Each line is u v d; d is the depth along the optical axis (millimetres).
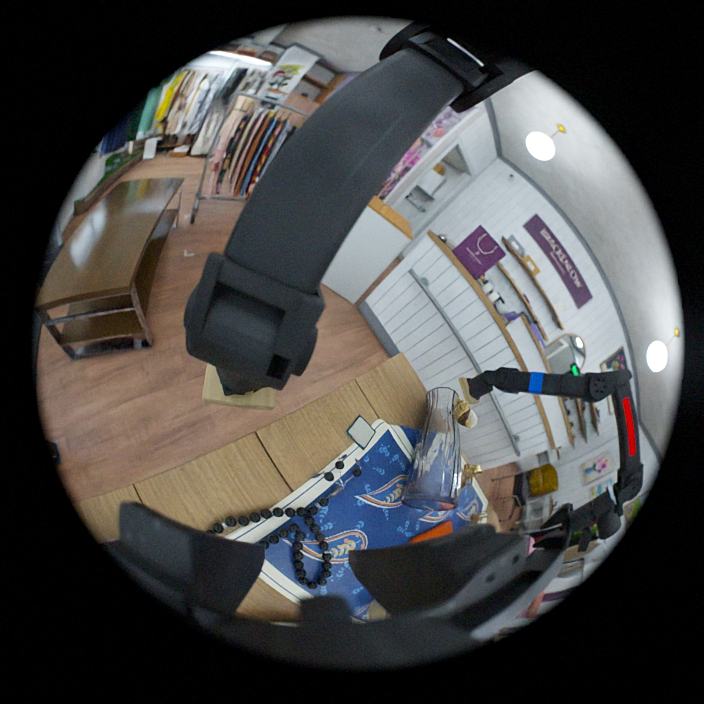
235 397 172
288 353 93
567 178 725
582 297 1491
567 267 1562
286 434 199
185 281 895
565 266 1581
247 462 157
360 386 299
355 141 57
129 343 520
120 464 282
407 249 3247
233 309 82
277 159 55
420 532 204
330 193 68
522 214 1800
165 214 779
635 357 778
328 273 1593
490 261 1031
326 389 1167
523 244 1964
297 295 83
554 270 1741
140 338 592
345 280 1613
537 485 1777
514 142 1013
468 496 299
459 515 259
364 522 181
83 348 283
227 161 867
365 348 1560
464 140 1270
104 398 341
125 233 341
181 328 781
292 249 77
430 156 1464
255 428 810
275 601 66
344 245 1395
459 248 1138
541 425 923
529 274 1981
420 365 1516
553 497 1473
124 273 327
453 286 1200
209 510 105
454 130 1108
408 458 275
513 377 388
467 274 1102
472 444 1331
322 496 179
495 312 1043
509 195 1811
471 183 2120
